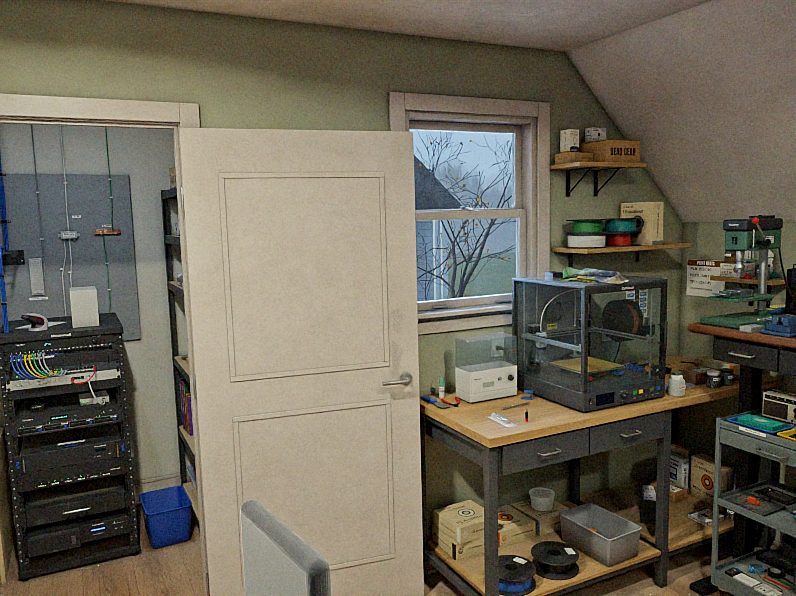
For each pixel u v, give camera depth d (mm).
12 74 2174
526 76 3088
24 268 3552
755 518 2566
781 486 2835
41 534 3139
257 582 1568
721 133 2943
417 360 2760
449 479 3118
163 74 2381
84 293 3209
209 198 2423
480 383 2851
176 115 2400
